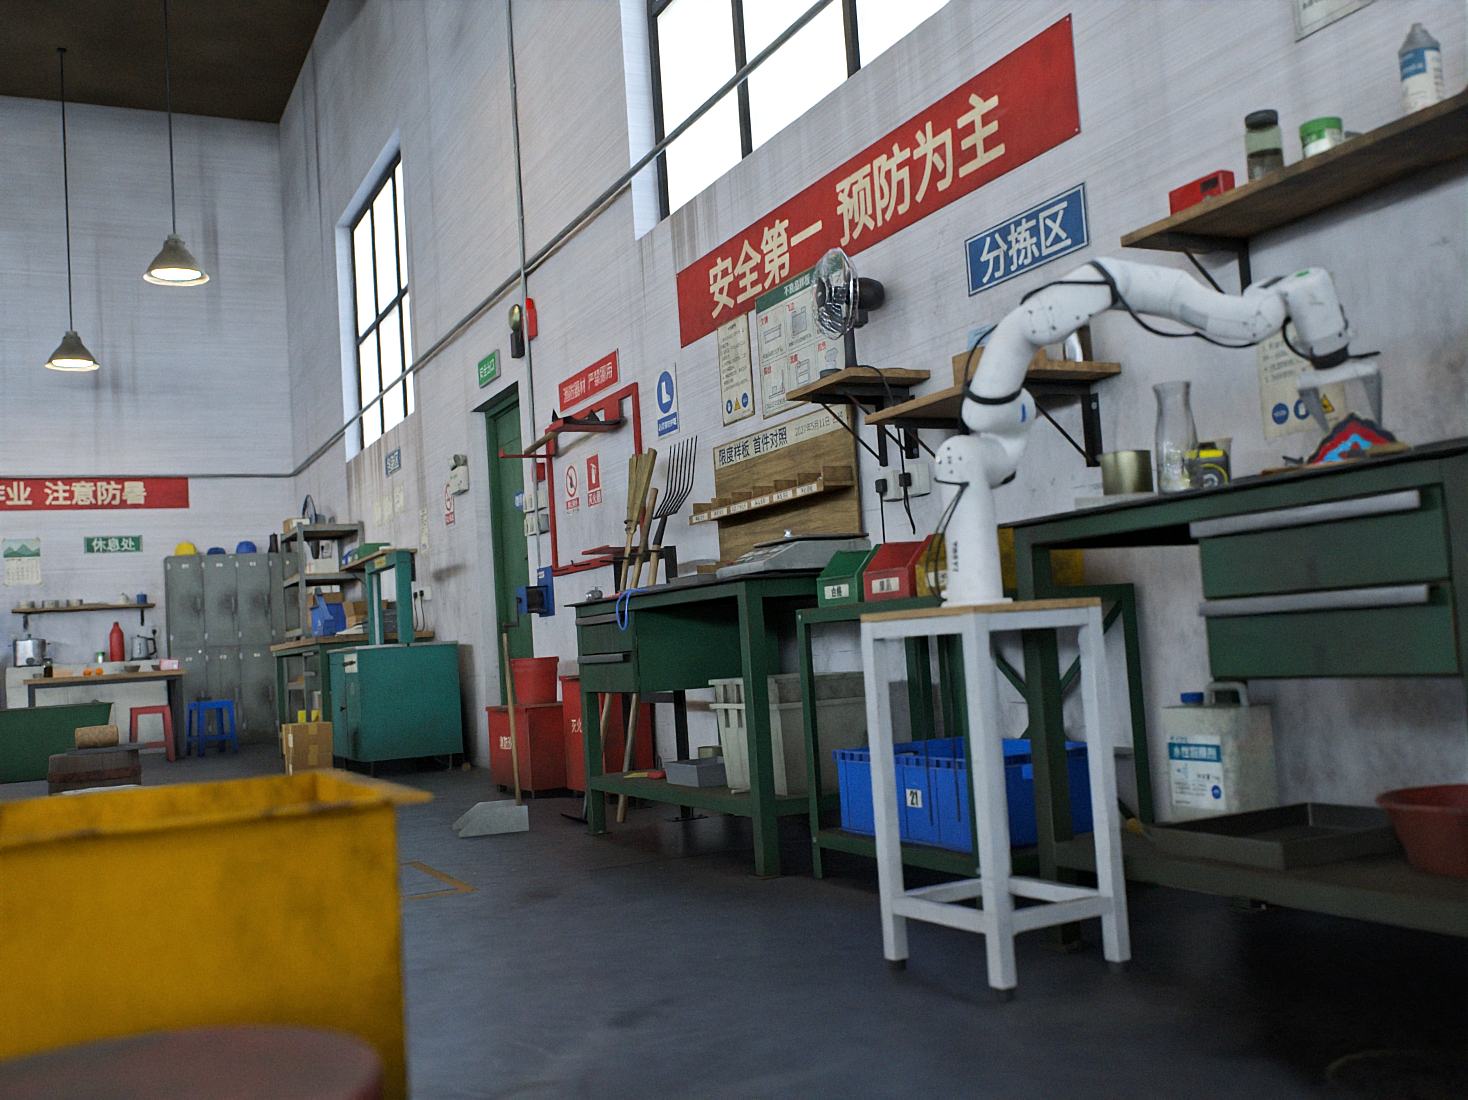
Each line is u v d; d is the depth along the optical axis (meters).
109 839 1.172
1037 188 3.567
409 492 9.712
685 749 5.136
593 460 6.472
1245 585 2.234
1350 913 2.073
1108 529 2.517
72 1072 0.891
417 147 9.219
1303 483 2.126
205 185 13.867
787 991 2.487
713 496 5.336
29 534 12.906
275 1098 0.808
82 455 13.161
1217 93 3.019
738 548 5.091
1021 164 3.614
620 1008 2.447
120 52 12.407
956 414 3.779
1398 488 1.978
